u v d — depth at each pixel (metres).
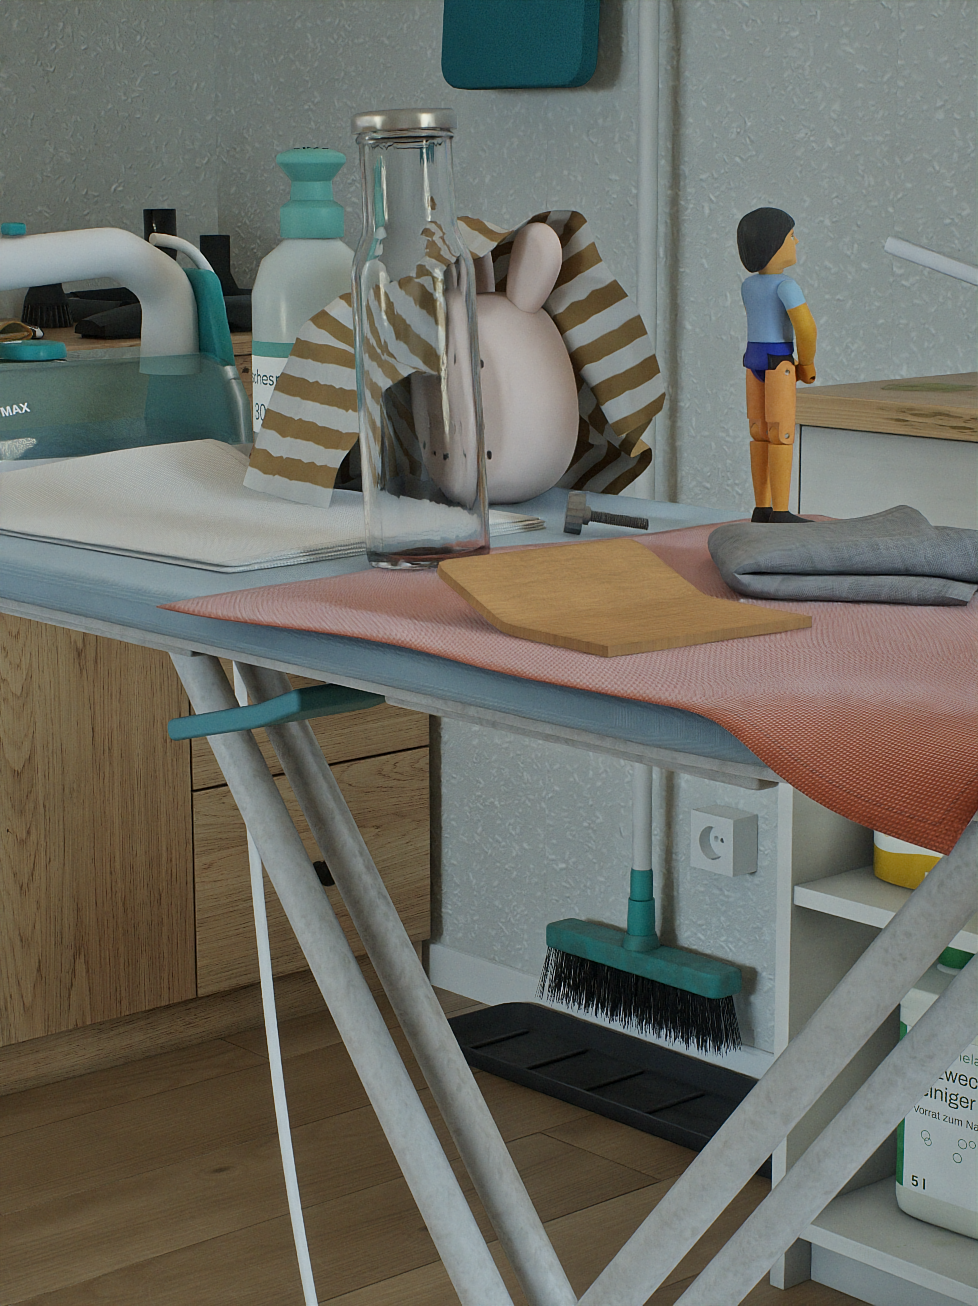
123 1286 2.601
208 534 1.237
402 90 3.360
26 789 3.047
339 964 1.316
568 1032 3.304
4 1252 2.682
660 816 3.177
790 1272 2.590
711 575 1.144
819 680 0.915
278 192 3.574
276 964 3.323
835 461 2.405
